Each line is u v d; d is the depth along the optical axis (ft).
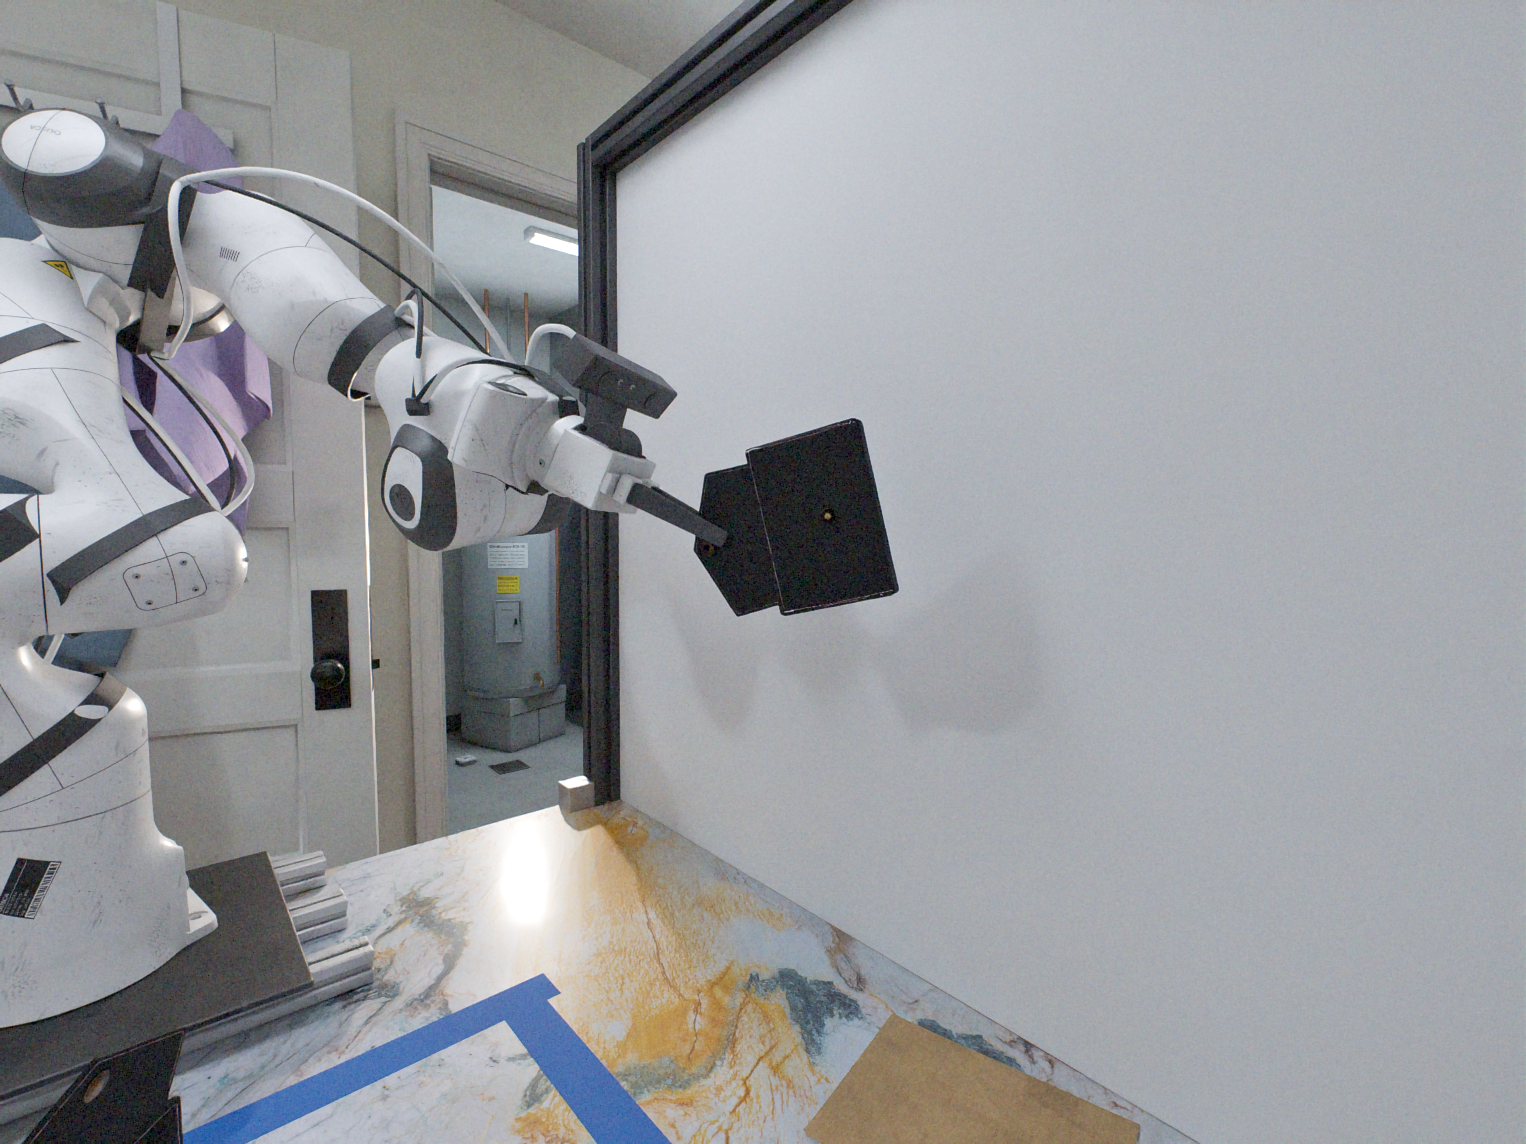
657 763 3.088
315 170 3.939
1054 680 1.706
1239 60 1.369
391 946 2.177
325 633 4.117
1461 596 1.169
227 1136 1.501
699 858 2.769
